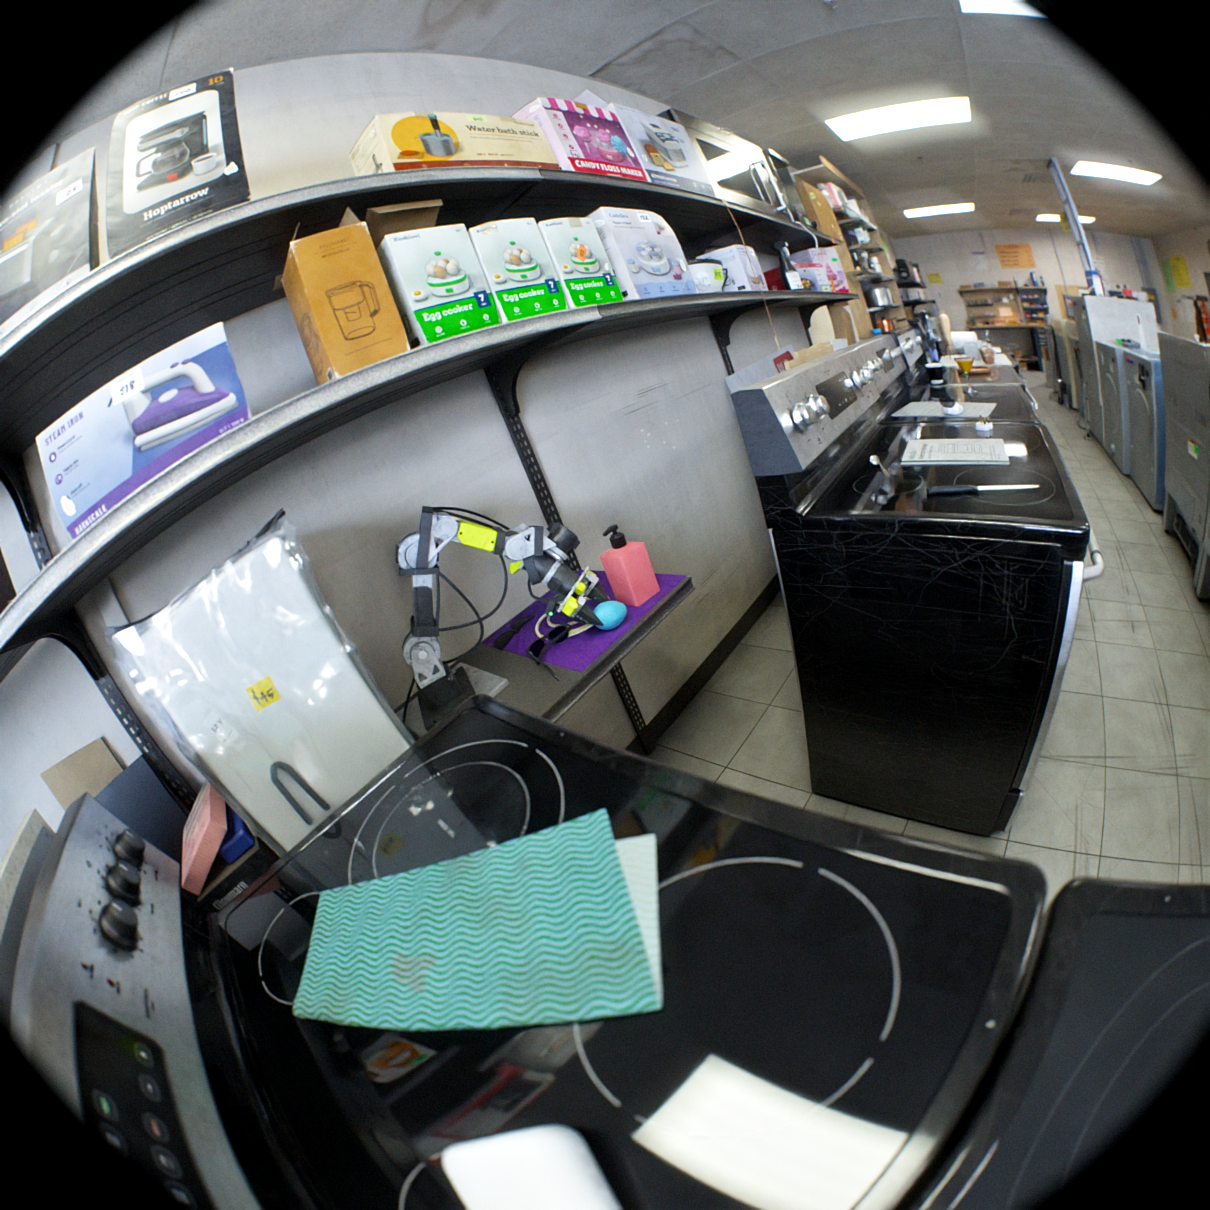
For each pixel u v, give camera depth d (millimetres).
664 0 594
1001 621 665
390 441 1012
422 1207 100
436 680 937
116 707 574
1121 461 1866
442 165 577
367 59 563
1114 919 128
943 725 865
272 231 460
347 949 340
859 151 2200
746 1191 103
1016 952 165
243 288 574
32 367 216
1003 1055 112
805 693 1121
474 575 1218
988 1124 71
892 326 3219
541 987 282
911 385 1715
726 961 267
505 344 886
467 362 915
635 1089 195
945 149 1826
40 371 243
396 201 592
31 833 196
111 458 336
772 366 2197
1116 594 1260
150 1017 130
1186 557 1070
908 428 1165
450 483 1140
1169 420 979
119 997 116
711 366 1866
